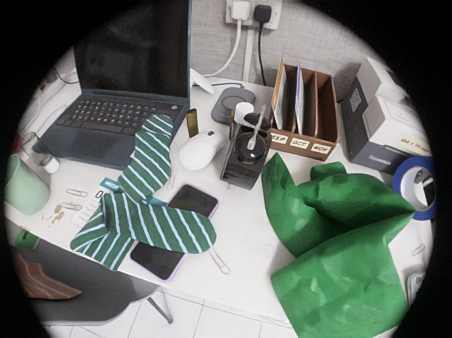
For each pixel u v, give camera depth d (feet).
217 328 2.799
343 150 1.301
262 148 0.782
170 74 1.276
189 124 1.196
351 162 1.217
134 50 1.193
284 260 0.920
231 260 0.913
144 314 2.850
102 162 1.112
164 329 2.761
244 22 1.257
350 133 1.286
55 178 1.115
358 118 1.200
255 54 1.545
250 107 1.030
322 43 1.310
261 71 1.562
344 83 1.525
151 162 1.103
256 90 1.619
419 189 1.167
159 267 0.846
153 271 0.837
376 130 0.972
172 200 1.016
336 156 1.268
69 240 0.928
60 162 1.179
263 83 1.758
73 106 1.402
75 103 1.423
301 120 1.232
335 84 1.561
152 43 1.145
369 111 1.069
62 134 1.235
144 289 1.645
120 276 1.739
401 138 0.941
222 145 1.203
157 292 3.022
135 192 1.011
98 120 1.308
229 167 0.881
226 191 1.102
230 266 0.900
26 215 0.983
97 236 0.863
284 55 1.487
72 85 1.671
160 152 1.146
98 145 1.180
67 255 1.795
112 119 1.320
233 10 1.139
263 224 1.009
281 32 1.335
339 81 1.526
